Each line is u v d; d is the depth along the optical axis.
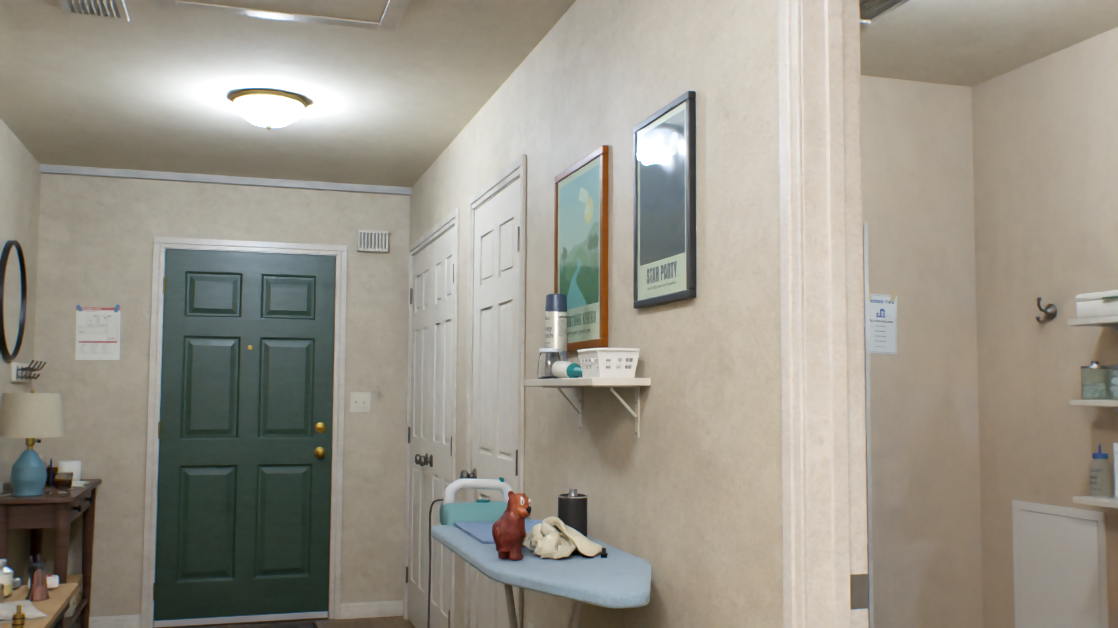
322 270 5.945
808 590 1.812
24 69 3.874
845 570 1.823
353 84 4.041
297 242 5.913
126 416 5.587
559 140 3.291
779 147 1.919
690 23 2.351
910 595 3.804
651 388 2.514
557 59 3.335
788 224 1.880
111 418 5.565
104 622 5.479
